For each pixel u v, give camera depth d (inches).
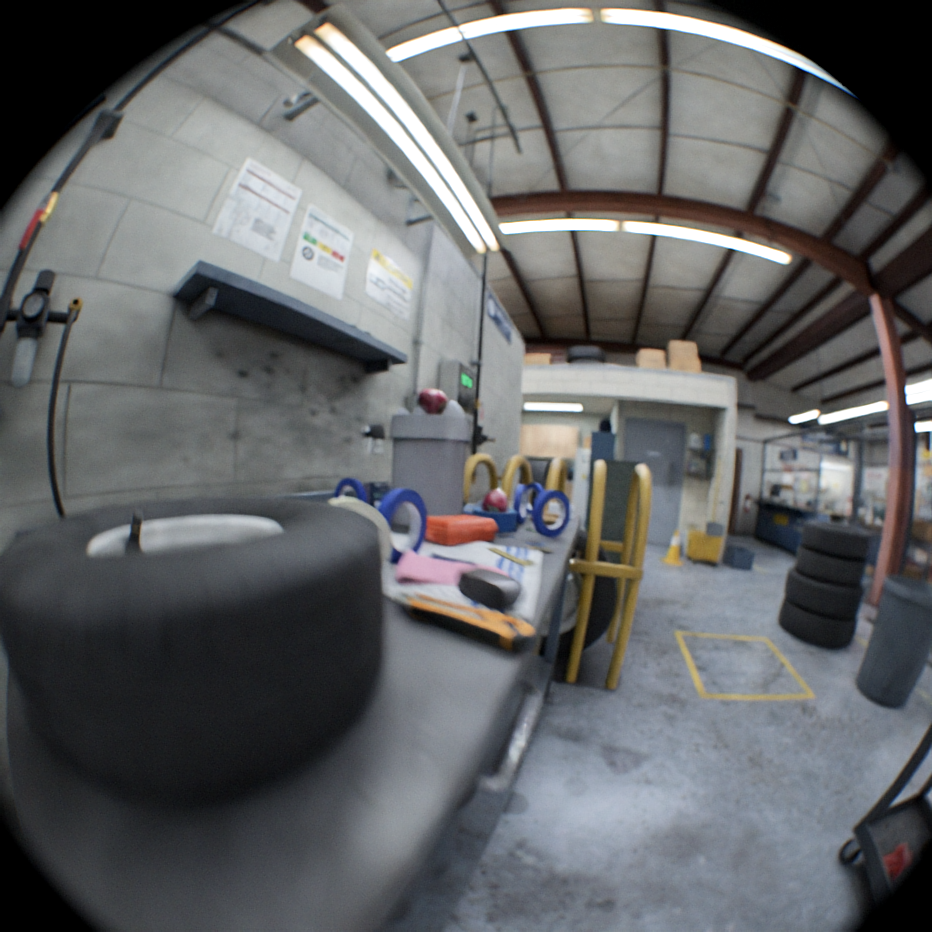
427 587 16.52
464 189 30.42
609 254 151.10
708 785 29.30
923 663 18.66
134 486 15.89
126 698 2.41
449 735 6.88
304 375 30.75
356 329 30.40
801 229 59.00
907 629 24.35
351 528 7.65
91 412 11.47
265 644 4.24
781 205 56.66
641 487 52.86
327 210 25.95
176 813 2.71
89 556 2.87
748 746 34.11
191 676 3.20
